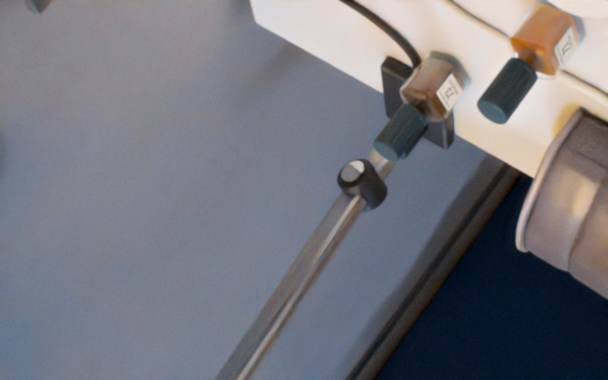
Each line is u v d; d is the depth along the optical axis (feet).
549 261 2.853
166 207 3.629
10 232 3.029
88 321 3.556
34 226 3.105
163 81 3.296
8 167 2.900
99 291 3.530
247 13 3.491
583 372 5.947
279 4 3.278
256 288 4.446
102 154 3.215
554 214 2.758
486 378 5.968
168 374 4.173
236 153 3.835
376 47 3.144
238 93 3.667
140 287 3.724
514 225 6.323
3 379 3.312
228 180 3.875
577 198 2.724
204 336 4.271
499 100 2.448
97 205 3.310
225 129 3.705
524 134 3.034
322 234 3.059
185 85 3.398
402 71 3.105
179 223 3.741
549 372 5.960
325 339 5.305
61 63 2.886
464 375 5.982
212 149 3.696
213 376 4.498
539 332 6.055
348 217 3.073
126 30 3.044
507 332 6.067
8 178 2.920
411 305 6.101
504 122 2.468
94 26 2.926
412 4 2.887
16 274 3.135
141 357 3.946
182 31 3.258
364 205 3.108
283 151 4.103
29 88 2.828
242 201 4.026
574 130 2.754
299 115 4.075
